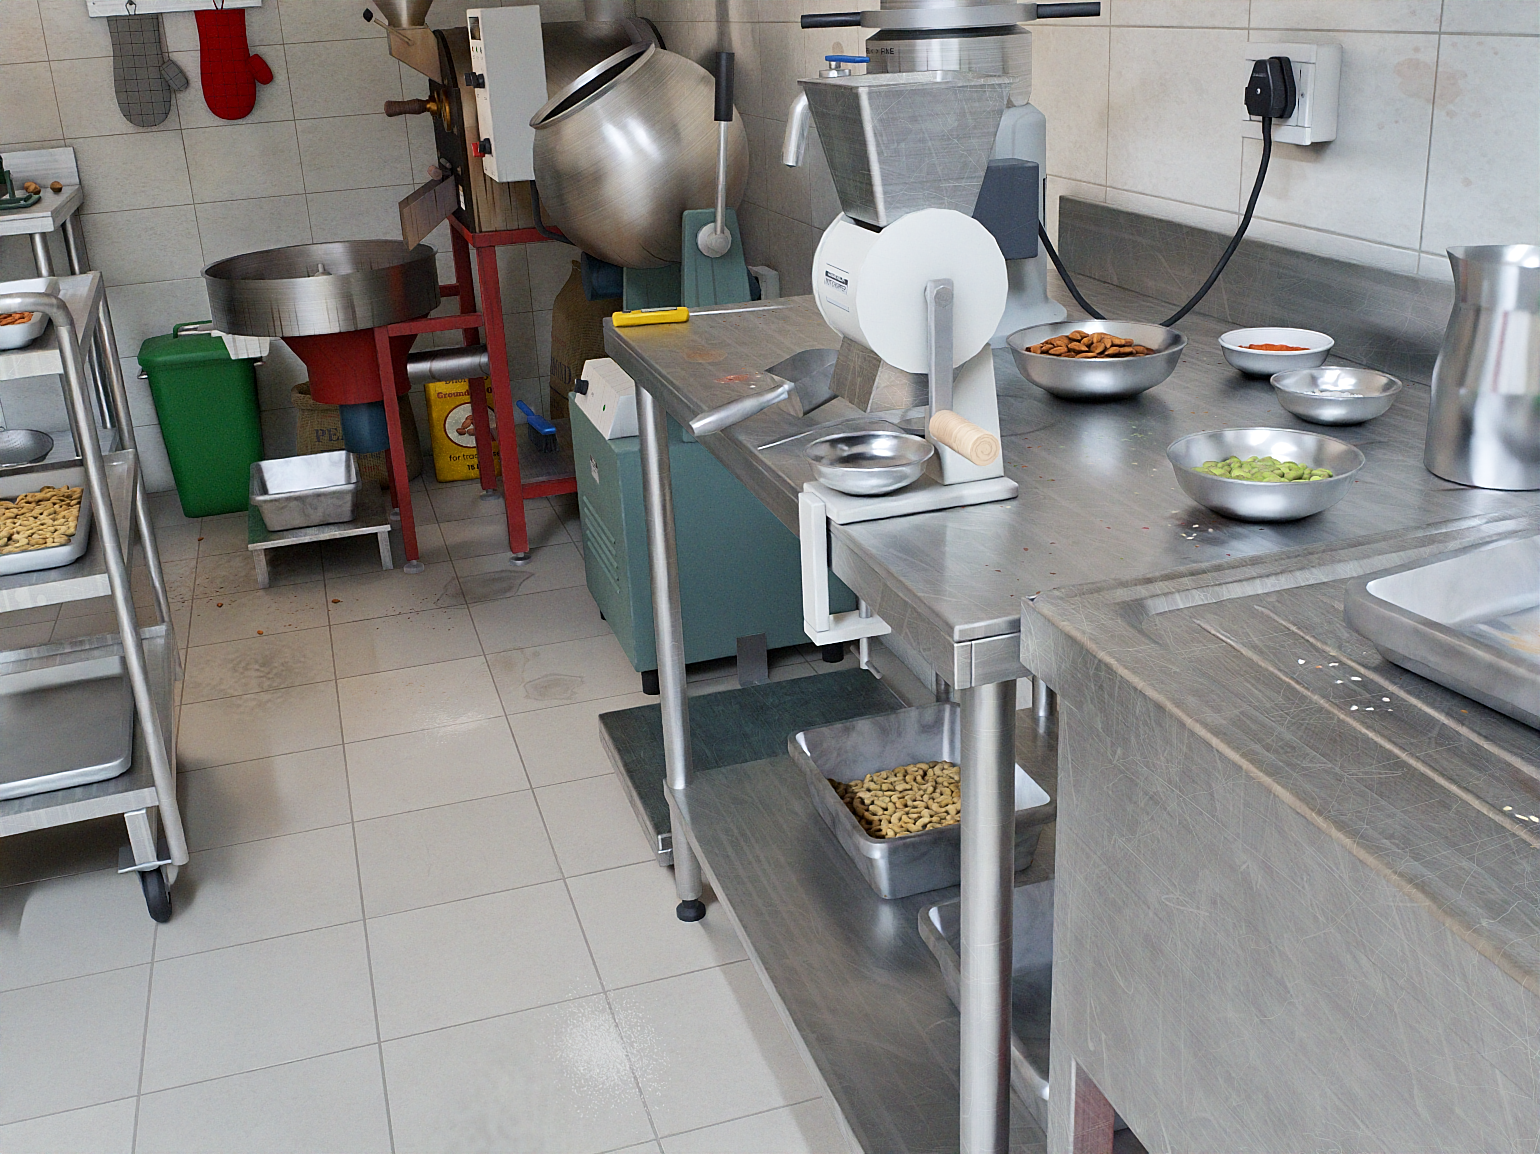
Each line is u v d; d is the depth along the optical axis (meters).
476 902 2.268
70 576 2.088
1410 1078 0.648
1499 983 0.576
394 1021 2.008
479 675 3.037
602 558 3.031
